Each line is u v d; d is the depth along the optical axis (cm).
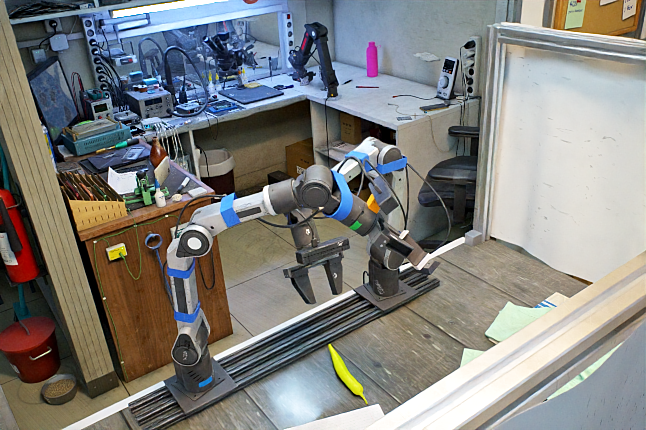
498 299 160.8
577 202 159.5
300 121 434.9
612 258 157.2
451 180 261.7
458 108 323.9
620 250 153.9
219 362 143.0
